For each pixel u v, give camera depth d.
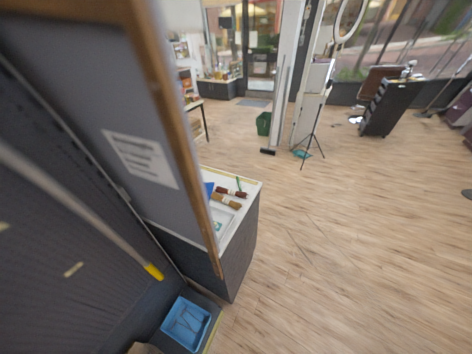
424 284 1.353
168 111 0.280
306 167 2.477
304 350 1.091
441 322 1.207
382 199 1.973
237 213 0.831
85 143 0.565
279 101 2.490
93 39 0.285
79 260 0.552
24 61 0.412
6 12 0.339
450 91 3.539
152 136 0.377
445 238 1.621
